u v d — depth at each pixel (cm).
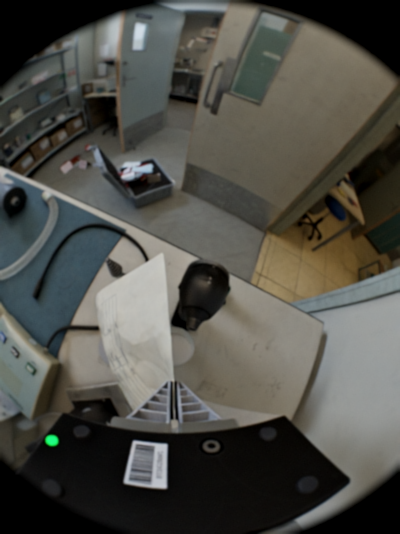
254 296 36.0
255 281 139.7
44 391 16.0
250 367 30.8
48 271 27.0
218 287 14.7
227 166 111.6
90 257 30.5
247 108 64.3
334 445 14.9
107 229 33.2
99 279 29.9
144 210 138.6
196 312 13.9
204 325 31.8
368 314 28.6
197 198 155.1
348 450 11.0
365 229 179.6
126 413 21.5
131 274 21.1
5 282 22.1
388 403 11.1
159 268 18.8
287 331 35.0
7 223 25.8
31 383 14.5
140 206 137.1
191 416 6.7
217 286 14.7
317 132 58.3
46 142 109.1
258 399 28.6
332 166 74.8
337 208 131.1
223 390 28.2
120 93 82.4
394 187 117.9
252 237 153.9
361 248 212.1
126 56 44.1
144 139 176.1
